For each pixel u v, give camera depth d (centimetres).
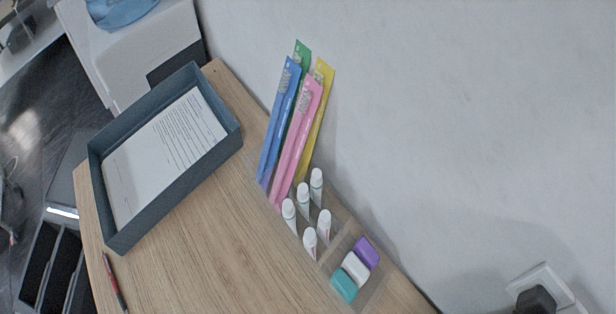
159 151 48.2
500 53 15.6
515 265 21.4
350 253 36.3
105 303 32.1
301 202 37.3
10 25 181.6
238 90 59.8
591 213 12.7
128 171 45.0
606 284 12.3
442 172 25.7
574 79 11.4
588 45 9.8
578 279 15.0
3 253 88.0
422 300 37.6
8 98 159.9
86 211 39.8
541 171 15.9
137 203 41.7
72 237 84.5
